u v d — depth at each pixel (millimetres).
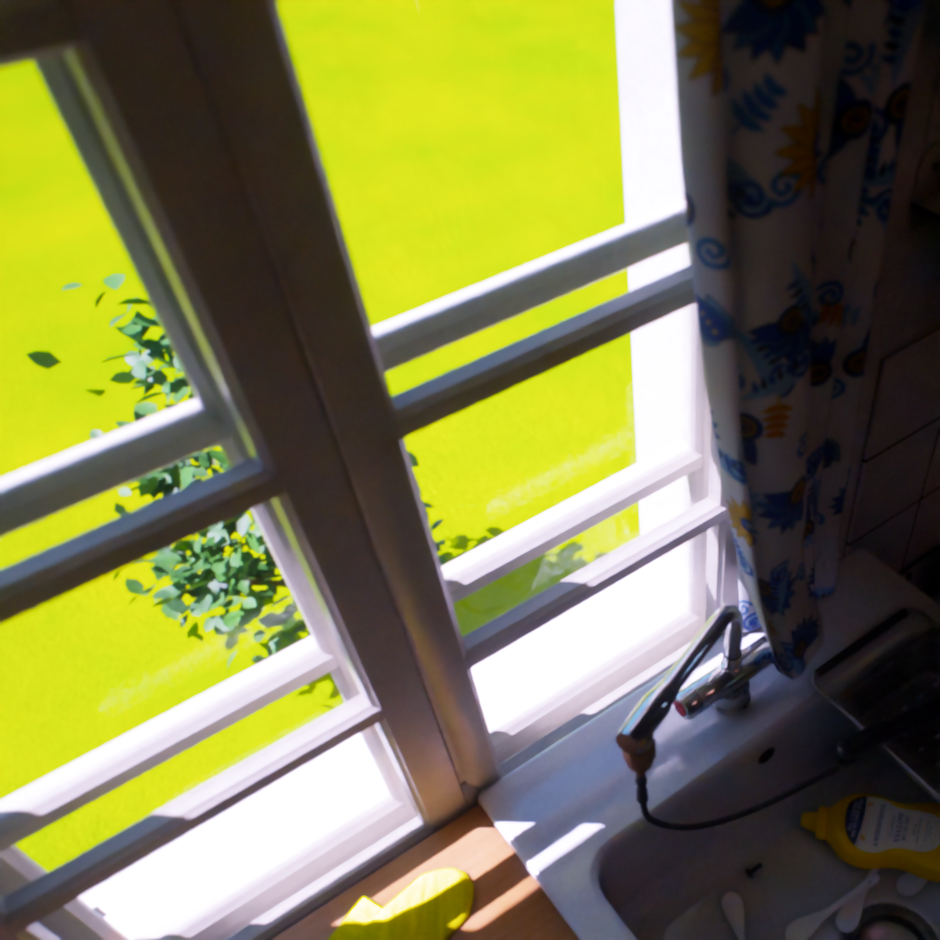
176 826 781
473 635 897
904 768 1035
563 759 1062
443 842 1016
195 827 795
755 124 627
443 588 806
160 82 457
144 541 603
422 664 849
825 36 599
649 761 844
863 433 1169
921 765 1095
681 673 869
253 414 595
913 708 1062
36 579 577
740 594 1098
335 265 569
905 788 1222
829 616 1185
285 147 511
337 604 740
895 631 1167
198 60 462
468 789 1027
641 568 976
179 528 613
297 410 613
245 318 555
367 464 675
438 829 1039
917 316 1082
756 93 613
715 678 1050
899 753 1043
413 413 674
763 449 830
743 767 1085
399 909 953
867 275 821
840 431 957
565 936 945
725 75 607
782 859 1163
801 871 1153
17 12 410
